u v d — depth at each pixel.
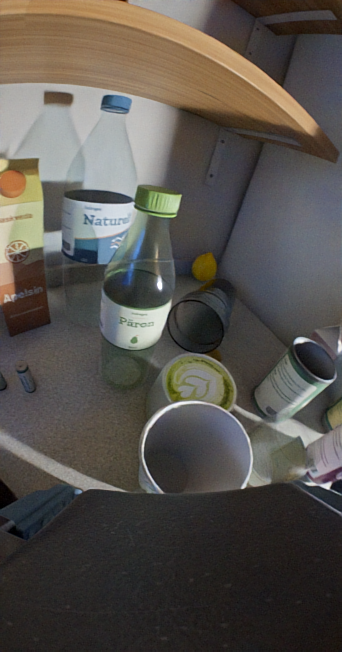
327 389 0.357
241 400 0.296
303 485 0.061
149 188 0.141
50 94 0.174
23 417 0.204
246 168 0.412
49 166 0.253
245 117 0.215
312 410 0.304
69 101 0.195
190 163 0.355
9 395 0.216
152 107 0.251
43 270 0.255
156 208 0.143
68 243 0.245
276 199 0.386
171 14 0.117
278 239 0.408
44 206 0.293
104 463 0.195
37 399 0.226
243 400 0.297
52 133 0.220
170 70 0.124
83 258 0.253
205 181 0.392
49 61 0.096
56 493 0.062
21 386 0.231
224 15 0.124
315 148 0.212
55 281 0.379
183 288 0.485
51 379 0.251
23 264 0.230
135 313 0.184
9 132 0.185
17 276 0.233
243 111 0.194
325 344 0.279
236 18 0.129
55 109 0.195
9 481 0.147
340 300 0.319
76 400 0.241
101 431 0.221
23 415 0.206
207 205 0.443
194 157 0.349
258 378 0.335
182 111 0.273
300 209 0.348
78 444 0.203
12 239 0.202
